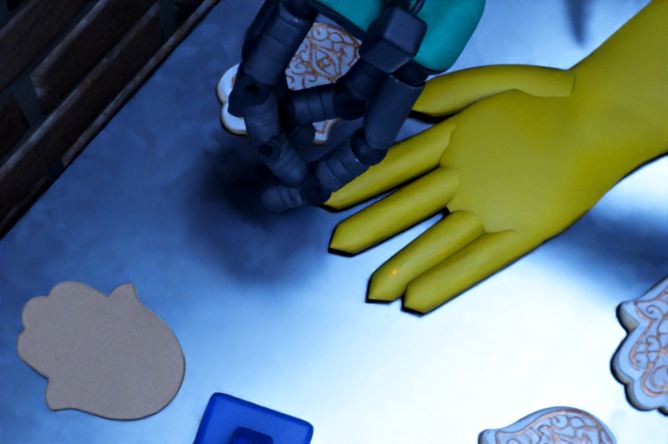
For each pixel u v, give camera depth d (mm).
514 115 821
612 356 807
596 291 817
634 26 853
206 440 735
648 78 839
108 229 803
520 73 833
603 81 835
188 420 777
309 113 692
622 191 836
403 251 800
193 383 783
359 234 799
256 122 654
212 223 809
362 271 809
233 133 826
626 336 806
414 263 797
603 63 841
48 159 785
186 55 837
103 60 762
